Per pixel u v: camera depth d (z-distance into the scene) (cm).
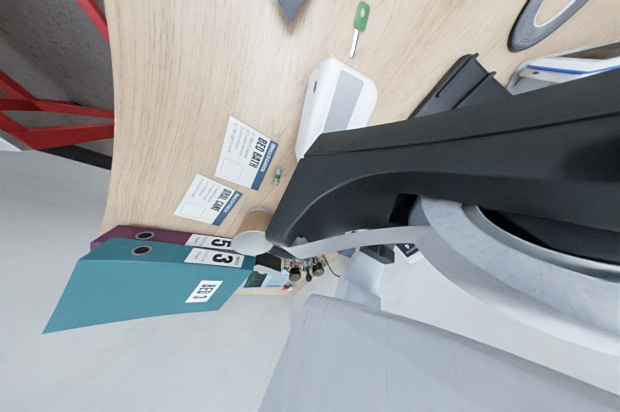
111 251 33.8
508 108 5.1
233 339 65.1
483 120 5.1
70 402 47.1
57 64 74.1
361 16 26.0
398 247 46.3
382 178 5.3
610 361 27.6
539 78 33.8
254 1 23.3
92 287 36.1
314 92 21.5
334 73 18.8
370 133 6.6
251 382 61.5
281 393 7.8
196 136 30.6
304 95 29.7
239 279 47.3
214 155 33.1
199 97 27.4
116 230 38.1
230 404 56.6
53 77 75.9
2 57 73.1
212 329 63.8
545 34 33.7
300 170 6.4
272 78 27.5
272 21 24.3
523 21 31.6
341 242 6.3
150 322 58.0
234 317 69.5
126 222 39.1
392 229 5.5
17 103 67.5
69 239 63.8
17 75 75.5
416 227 5.3
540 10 31.9
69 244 63.0
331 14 25.1
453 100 33.8
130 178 33.4
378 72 30.3
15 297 53.1
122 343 53.7
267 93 28.5
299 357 7.7
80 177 79.7
